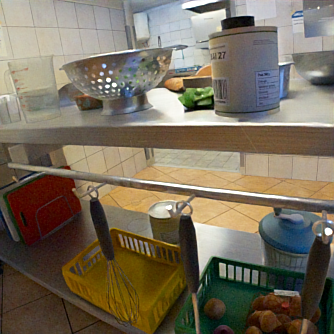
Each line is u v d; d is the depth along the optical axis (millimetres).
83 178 447
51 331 1003
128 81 469
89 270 1005
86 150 2038
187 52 5377
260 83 326
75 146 1937
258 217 1626
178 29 5278
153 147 398
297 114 326
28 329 1017
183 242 326
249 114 341
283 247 765
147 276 952
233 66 327
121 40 2295
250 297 789
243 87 331
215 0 3934
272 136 300
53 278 1005
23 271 1069
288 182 2011
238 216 1675
